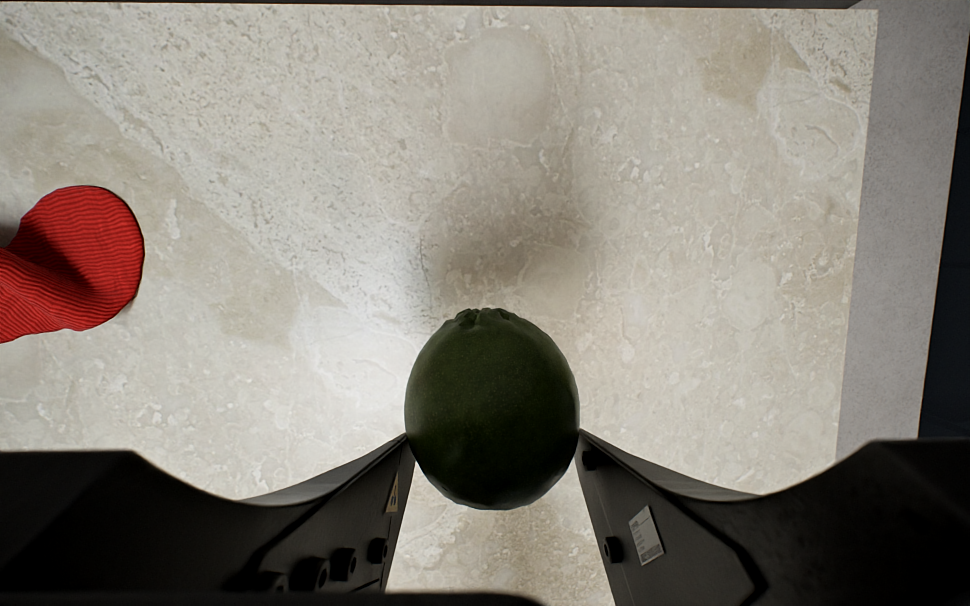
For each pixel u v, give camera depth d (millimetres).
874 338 570
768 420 281
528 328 119
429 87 219
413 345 241
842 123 252
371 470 93
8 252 187
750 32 236
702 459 279
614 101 232
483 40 219
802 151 252
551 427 104
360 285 231
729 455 281
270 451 240
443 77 219
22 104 197
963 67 521
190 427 232
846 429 590
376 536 97
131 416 227
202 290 221
